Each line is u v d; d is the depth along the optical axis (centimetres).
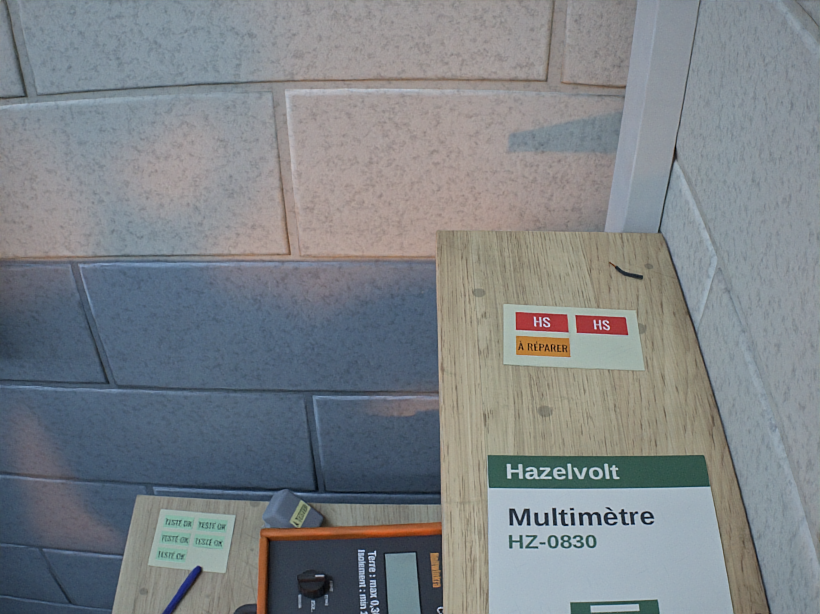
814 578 42.5
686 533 52.0
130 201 89.1
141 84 80.0
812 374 44.9
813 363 44.9
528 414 60.1
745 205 55.7
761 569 50.3
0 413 112.6
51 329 101.5
